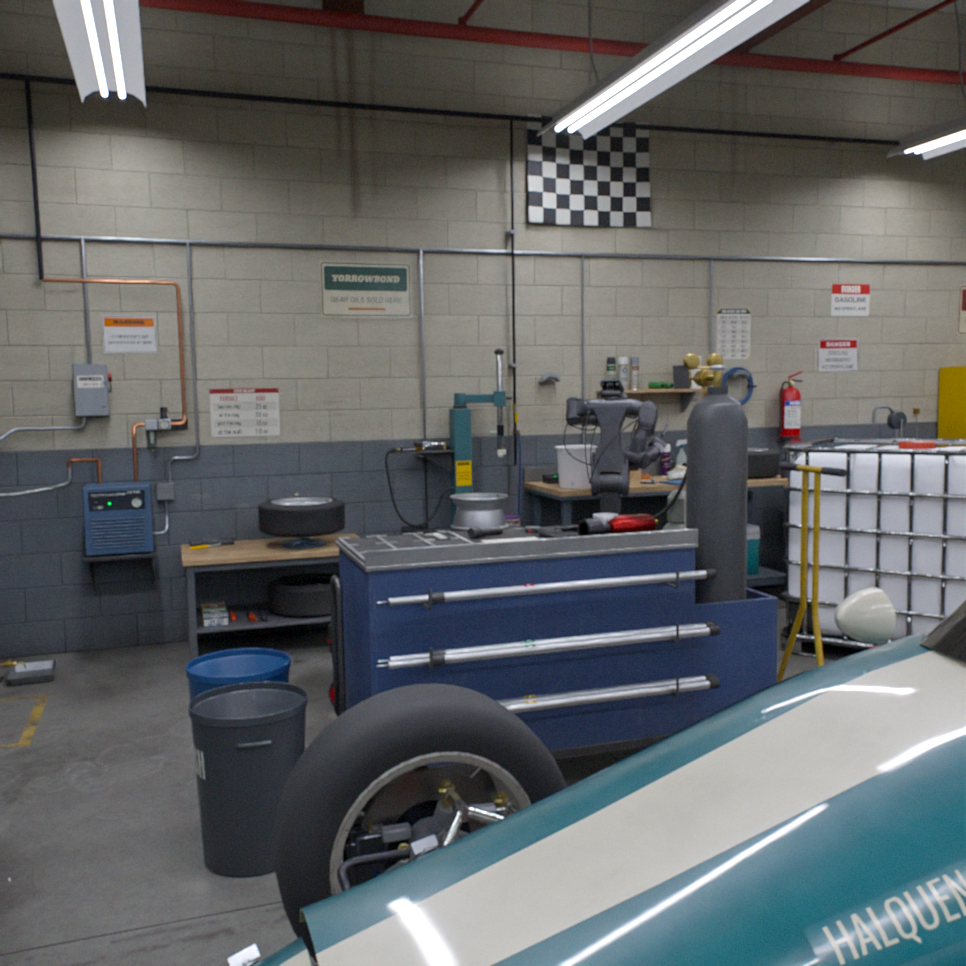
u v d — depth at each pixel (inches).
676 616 142.44
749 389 279.63
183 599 237.94
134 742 170.54
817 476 156.20
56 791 150.50
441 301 251.19
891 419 278.38
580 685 138.61
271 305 238.16
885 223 290.70
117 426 229.82
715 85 269.65
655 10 262.25
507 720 64.98
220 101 230.56
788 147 278.40
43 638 229.04
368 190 242.95
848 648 223.04
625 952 34.15
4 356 221.28
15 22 216.39
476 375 255.86
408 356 249.79
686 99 267.35
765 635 147.45
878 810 37.25
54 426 225.68
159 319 230.58
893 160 289.53
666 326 271.67
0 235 218.07
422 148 246.19
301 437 243.21
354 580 137.76
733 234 275.53
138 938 109.76
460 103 248.18
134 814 141.58
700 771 43.26
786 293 282.54
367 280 244.74
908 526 202.70
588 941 35.04
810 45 277.58
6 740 173.20
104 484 223.79
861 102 284.38
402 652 130.00
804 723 44.34
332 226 241.00
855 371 292.21
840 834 36.62
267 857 122.83
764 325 281.26
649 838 39.67
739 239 276.25
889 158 289.04
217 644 235.27
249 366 237.83
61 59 219.69
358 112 240.55
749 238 277.21
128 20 173.04
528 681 136.06
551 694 135.70
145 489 219.88
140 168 226.50
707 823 39.43
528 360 259.97
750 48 266.29
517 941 36.05
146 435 231.96
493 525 230.85
